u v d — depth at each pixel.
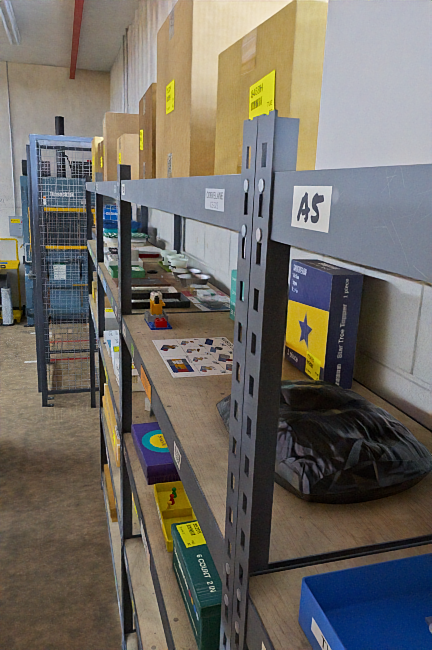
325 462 0.701
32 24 4.891
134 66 4.652
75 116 6.819
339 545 0.624
